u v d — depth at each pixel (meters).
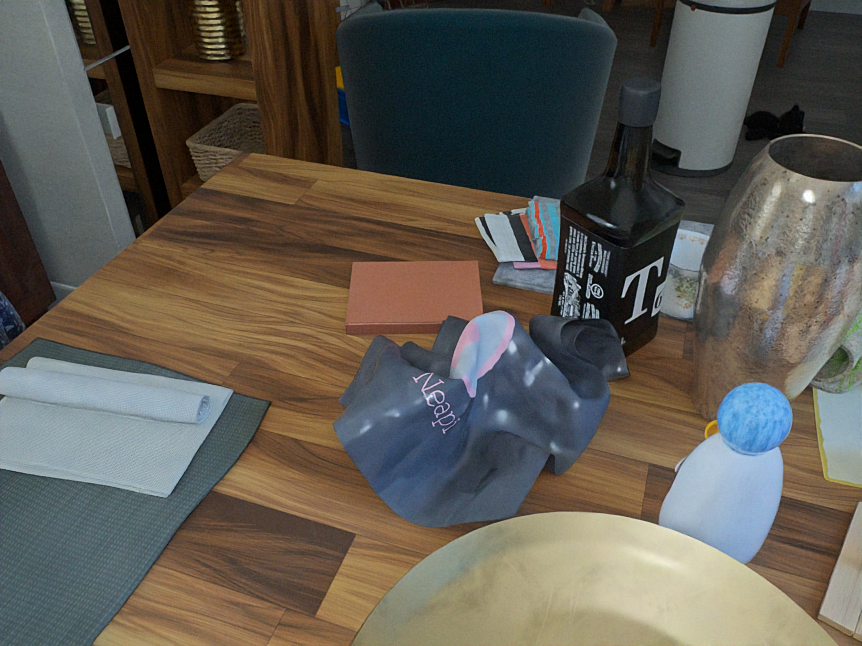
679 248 0.816
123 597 0.546
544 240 0.859
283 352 0.762
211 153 1.828
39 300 1.879
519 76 1.747
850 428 0.677
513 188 1.962
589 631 0.515
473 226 0.952
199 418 0.669
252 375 0.736
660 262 0.696
